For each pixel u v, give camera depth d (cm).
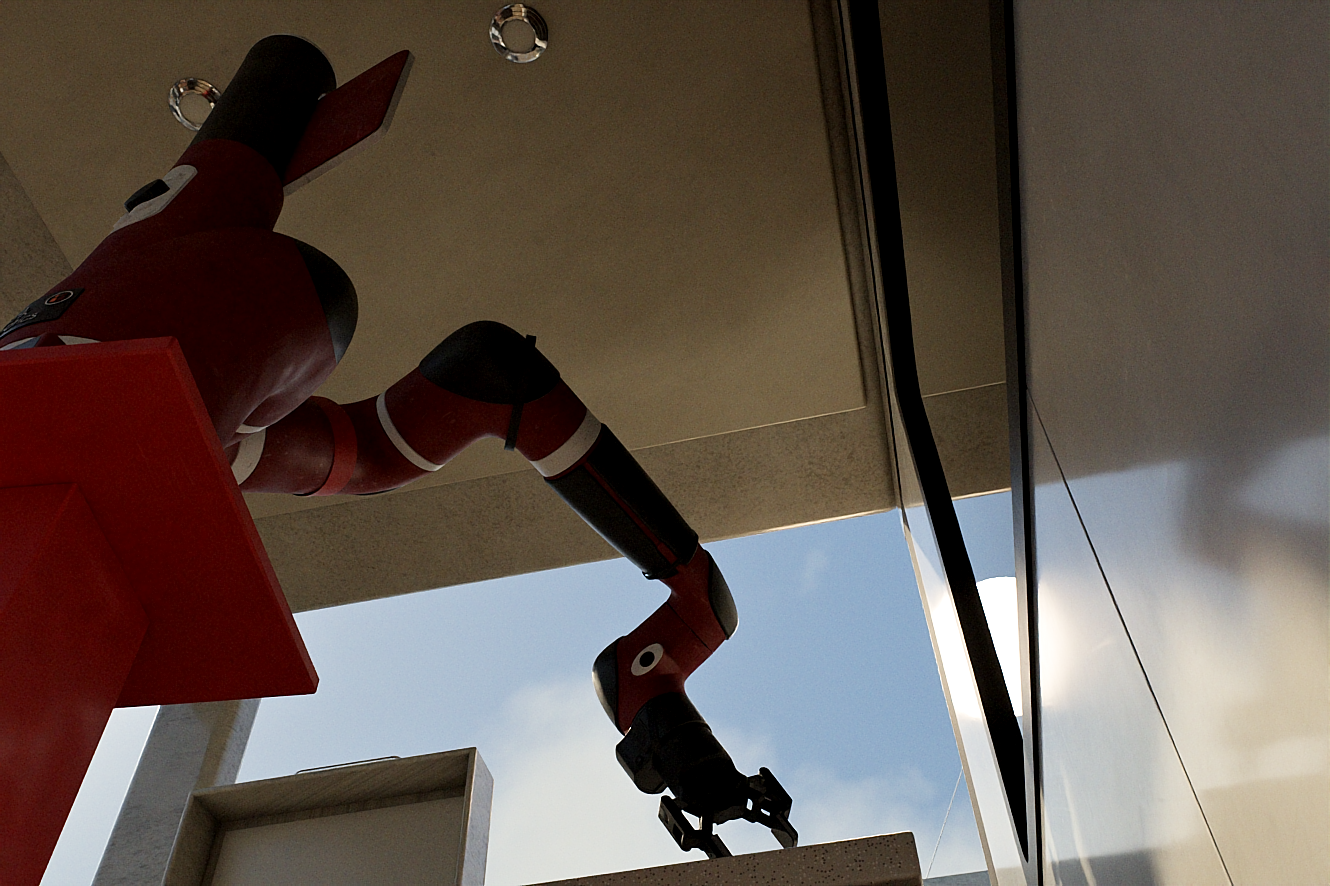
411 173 187.0
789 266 199.2
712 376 213.2
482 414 127.0
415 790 191.0
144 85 177.0
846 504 235.1
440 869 180.3
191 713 227.5
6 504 56.9
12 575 53.0
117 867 203.5
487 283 199.9
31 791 52.1
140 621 62.9
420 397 127.0
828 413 219.1
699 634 141.4
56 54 173.8
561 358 209.9
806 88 179.8
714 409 217.9
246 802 191.8
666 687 138.1
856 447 225.9
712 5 171.6
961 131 166.7
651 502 135.6
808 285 201.7
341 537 237.4
